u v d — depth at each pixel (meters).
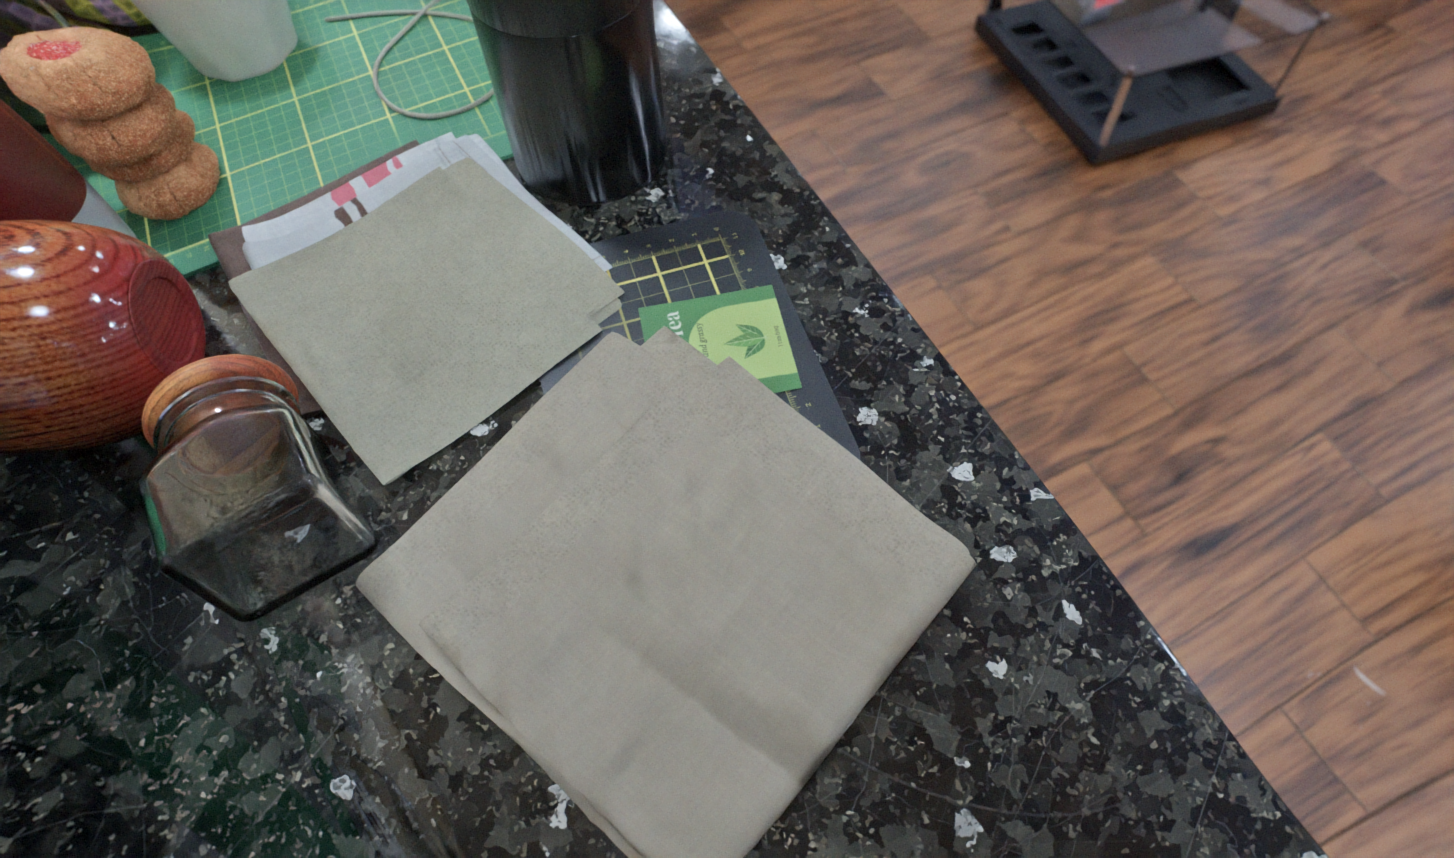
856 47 1.970
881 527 0.364
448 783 0.317
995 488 0.378
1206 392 1.458
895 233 1.661
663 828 0.297
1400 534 1.311
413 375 0.401
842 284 0.441
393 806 0.312
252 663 0.341
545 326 0.417
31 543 0.371
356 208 0.454
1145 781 0.313
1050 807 0.309
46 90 0.402
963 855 0.301
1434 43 1.951
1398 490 1.352
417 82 0.530
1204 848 0.300
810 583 0.352
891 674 0.336
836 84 1.900
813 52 1.962
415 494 0.381
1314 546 1.304
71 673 0.340
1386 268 1.603
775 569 0.355
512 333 0.414
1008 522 0.369
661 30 0.557
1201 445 1.403
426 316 0.413
